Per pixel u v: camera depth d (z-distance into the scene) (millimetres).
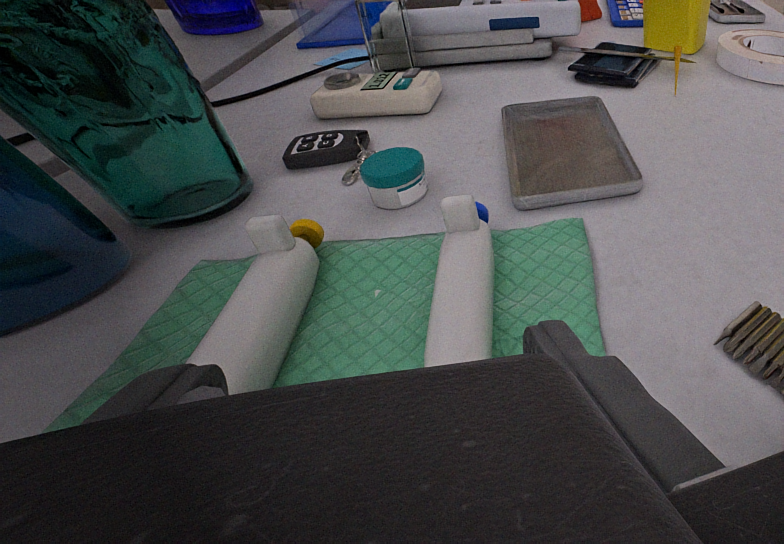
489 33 515
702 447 78
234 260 266
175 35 591
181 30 610
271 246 226
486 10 511
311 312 236
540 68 533
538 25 535
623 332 250
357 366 216
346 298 247
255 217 221
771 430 210
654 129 429
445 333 199
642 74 521
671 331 252
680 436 80
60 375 205
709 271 290
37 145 355
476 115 435
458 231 251
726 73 550
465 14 507
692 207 340
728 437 206
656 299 270
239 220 297
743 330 248
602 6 766
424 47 504
